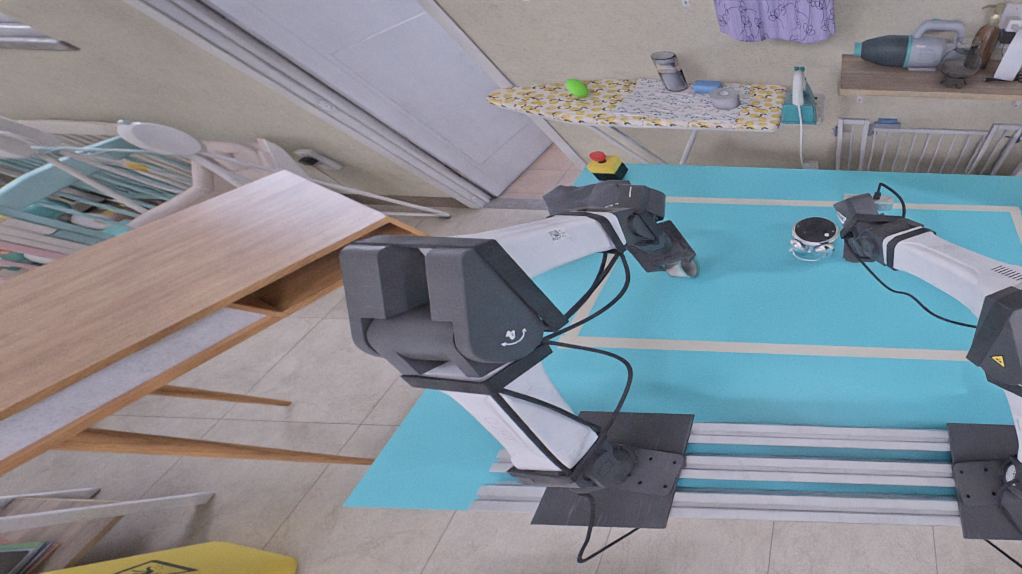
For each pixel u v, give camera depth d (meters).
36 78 1.254
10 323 0.737
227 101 1.322
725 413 0.573
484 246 0.238
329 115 1.365
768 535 1.137
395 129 1.549
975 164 1.447
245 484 1.189
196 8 1.068
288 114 1.372
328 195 0.979
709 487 0.510
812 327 0.667
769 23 0.862
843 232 0.491
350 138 1.486
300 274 0.934
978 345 0.309
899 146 1.383
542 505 0.459
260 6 1.157
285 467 1.221
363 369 1.427
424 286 0.251
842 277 0.737
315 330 1.523
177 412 1.318
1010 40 0.955
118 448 0.784
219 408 1.329
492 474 0.516
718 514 0.461
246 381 1.390
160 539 1.100
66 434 0.706
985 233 0.819
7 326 0.733
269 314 0.853
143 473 1.202
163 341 0.755
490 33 1.044
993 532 0.451
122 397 0.742
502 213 1.955
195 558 0.991
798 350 0.639
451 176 1.796
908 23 0.977
